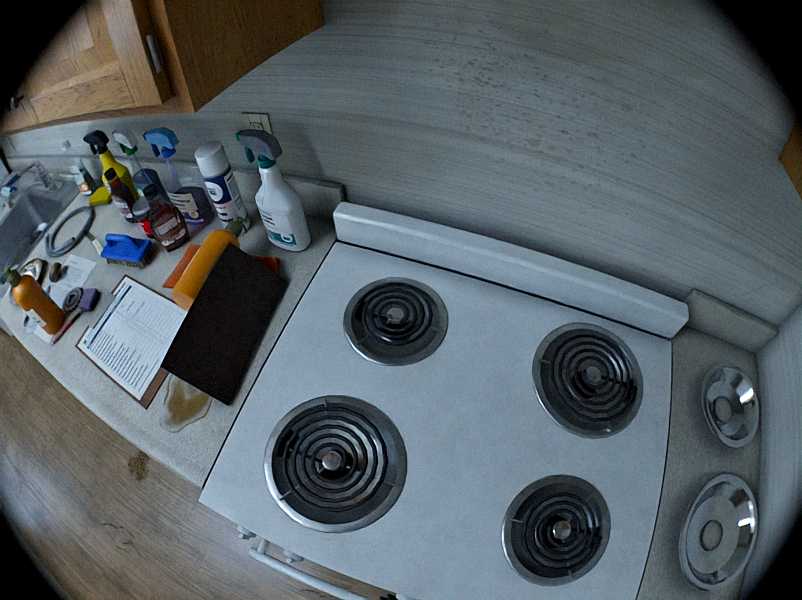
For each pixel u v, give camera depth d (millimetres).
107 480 1375
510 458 612
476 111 576
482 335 735
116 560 1171
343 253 843
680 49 342
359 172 774
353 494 569
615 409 670
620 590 468
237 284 724
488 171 668
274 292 771
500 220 751
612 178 574
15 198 1143
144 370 691
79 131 915
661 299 672
